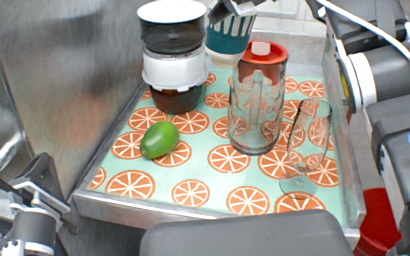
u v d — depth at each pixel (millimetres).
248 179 677
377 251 979
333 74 916
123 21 818
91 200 641
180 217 609
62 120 602
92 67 693
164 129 706
